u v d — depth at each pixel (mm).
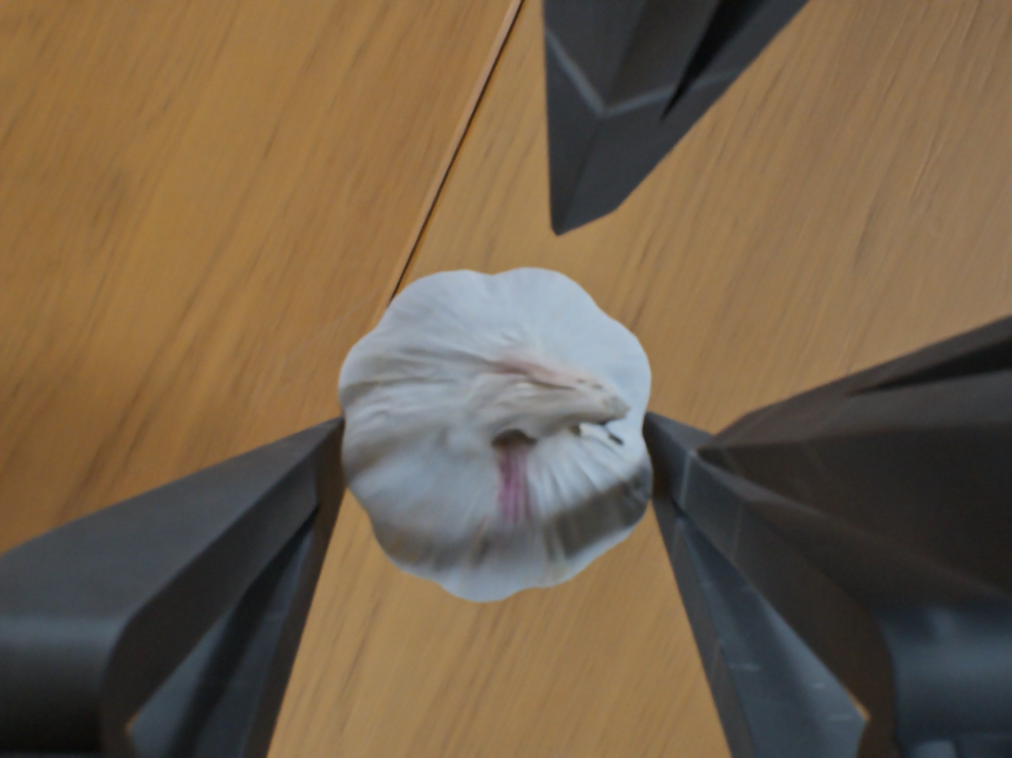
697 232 191
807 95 189
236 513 98
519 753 193
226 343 199
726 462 90
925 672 70
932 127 187
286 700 198
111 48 202
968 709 70
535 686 193
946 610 73
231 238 199
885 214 188
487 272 194
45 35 203
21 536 203
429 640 195
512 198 194
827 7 189
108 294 201
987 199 186
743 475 88
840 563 82
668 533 132
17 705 69
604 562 192
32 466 202
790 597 89
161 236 200
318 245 198
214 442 199
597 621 192
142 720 105
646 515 191
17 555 85
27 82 203
